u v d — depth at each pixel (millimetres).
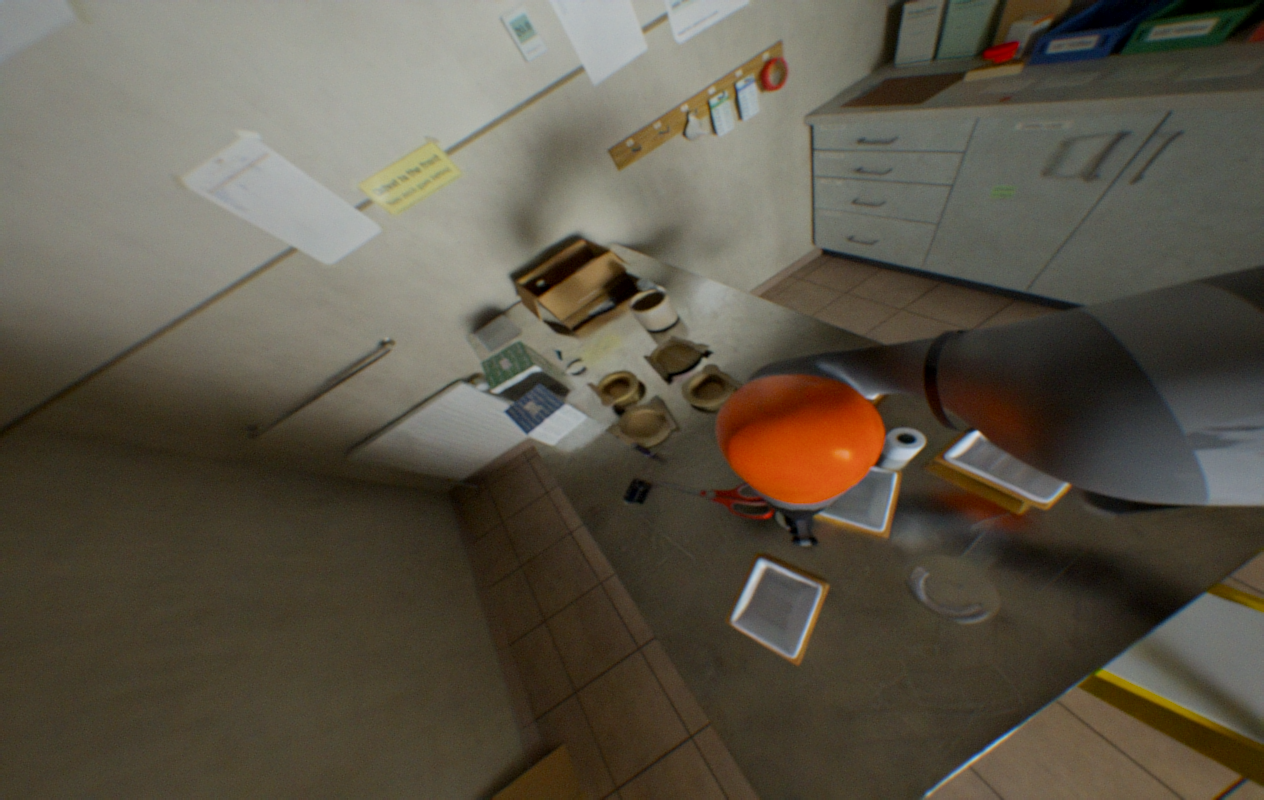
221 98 717
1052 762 811
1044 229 1171
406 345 1267
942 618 421
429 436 1548
